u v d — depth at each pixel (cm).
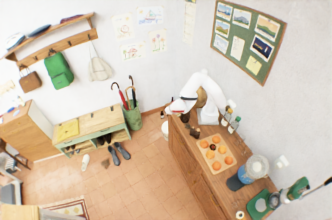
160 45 168.0
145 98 220.3
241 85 96.5
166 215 140.3
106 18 120.4
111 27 129.5
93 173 174.9
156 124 233.6
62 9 92.4
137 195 157.6
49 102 151.1
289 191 45.8
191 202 150.4
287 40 50.6
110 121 179.6
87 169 178.3
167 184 167.9
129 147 205.3
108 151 200.0
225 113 117.1
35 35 75.7
